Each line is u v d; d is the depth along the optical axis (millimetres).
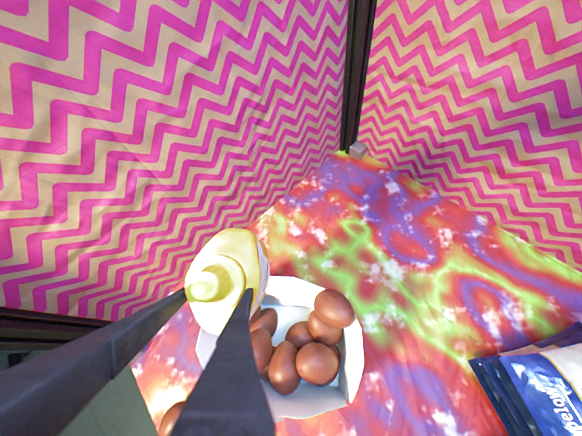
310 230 594
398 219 580
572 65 296
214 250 172
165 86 292
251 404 56
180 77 299
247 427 50
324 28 415
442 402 385
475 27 342
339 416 393
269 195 608
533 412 289
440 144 510
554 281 460
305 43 405
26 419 58
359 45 456
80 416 1034
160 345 490
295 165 612
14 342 309
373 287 500
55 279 336
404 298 480
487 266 493
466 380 396
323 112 562
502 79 359
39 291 329
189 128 348
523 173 424
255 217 623
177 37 271
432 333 440
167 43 268
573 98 315
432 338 436
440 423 372
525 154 402
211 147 395
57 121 240
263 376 396
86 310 408
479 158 467
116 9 223
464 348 421
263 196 592
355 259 538
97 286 395
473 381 394
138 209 366
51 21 199
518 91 354
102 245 358
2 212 250
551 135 359
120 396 1059
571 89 311
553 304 439
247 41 332
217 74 330
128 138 297
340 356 414
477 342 423
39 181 258
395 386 405
